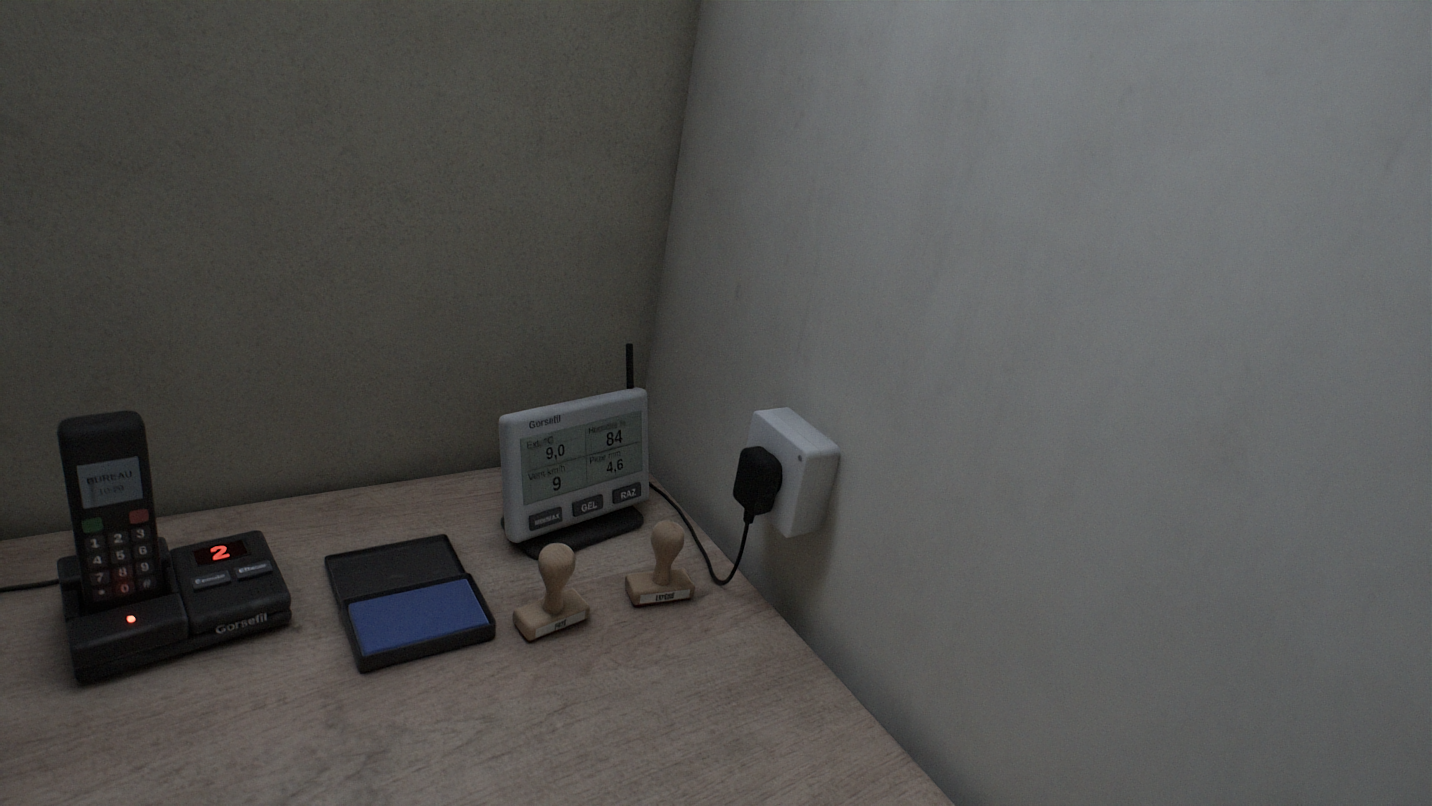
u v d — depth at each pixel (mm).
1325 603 431
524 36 771
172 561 665
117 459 569
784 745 652
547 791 576
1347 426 416
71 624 584
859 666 739
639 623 748
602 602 764
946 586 647
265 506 797
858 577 730
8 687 574
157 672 605
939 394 636
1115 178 504
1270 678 457
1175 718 503
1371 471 410
